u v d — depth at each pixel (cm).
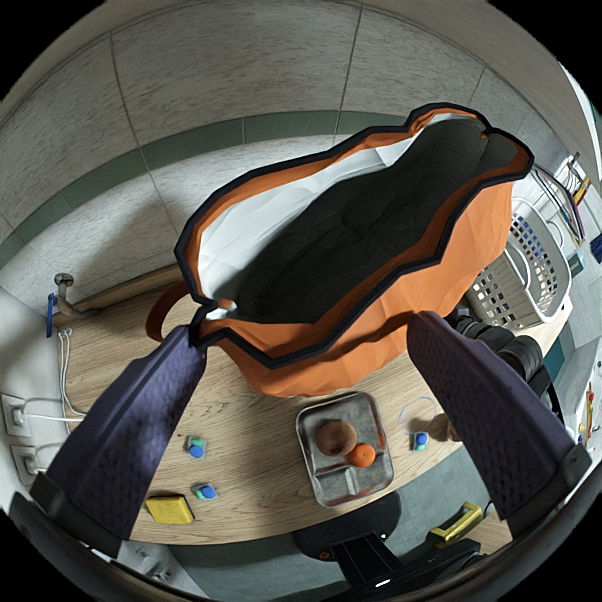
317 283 24.5
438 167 17.1
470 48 10.9
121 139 20.8
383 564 49.2
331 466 41.1
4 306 23.3
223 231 11.7
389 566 46.4
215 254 12.3
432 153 15.2
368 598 19.6
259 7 10.1
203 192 36.6
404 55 18.9
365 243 23.8
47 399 32.8
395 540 93.5
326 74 22.5
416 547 88.7
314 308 23.9
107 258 38.9
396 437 44.1
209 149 29.4
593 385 102.6
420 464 41.6
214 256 12.3
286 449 42.3
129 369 6.9
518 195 70.2
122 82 13.2
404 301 10.1
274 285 21.8
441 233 8.6
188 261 10.8
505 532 43.1
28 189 15.4
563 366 146.8
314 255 21.9
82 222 28.4
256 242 12.7
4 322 22.7
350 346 9.5
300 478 40.1
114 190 27.4
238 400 45.4
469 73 19.7
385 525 81.7
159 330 13.6
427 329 8.9
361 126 32.9
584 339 139.0
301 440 42.0
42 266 29.1
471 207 8.8
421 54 18.1
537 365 18.2
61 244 28.8
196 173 32.4
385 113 30.9
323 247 21.7
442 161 16.2
